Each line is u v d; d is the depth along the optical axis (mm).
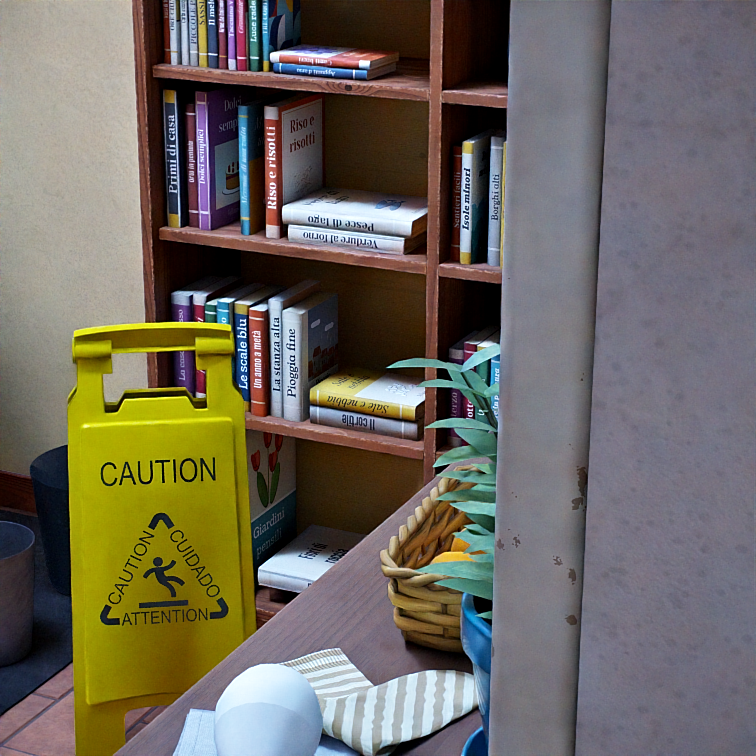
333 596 1200
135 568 2568
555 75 168
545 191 172
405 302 2952
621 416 176
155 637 2588
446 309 2663
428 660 1115
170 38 2716
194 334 2534
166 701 2613
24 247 3298
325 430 2793
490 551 981
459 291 2701
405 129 2856
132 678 2593
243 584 2602
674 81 163
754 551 174
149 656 2591
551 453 180
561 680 188
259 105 2733
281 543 3093
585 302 174
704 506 175
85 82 3129
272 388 2839
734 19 159
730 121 162
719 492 174
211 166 2766
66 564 3081
